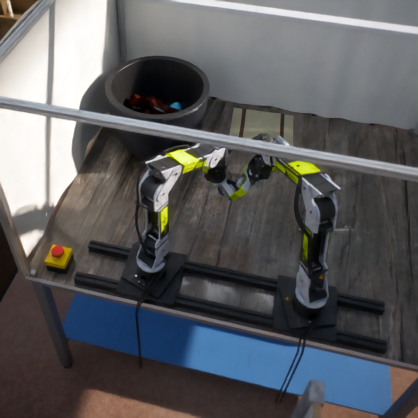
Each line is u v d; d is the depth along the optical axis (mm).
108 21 1991
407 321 1527
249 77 2177
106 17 1959
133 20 2117
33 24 1335
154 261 1480
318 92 2154
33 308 2342
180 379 2123
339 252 1704
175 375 2135
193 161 1367
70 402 2047
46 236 1723
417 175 945
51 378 2114
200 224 1776
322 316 1477
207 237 1736
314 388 662
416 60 1947
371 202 1870
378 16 1860
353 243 1732
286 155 991
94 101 2005
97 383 2103
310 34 1970
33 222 1637
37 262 1647
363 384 1901
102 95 2105
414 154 2064
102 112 2122
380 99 2109
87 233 1736
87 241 1712
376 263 1675
